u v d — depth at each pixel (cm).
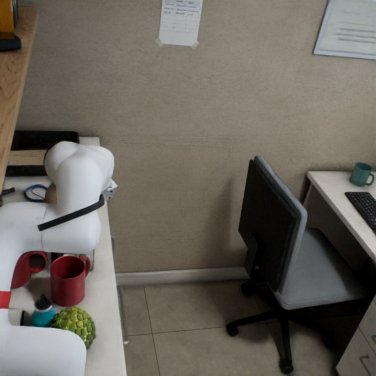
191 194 211.9
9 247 69.3
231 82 182.8
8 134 75.4
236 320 217.7
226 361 206.8
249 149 204.4
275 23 172.6
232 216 226.0
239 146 202.1
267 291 248.7
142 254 227.1
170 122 187.1
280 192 167.8
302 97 194.7
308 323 220.7
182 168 202.0
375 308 175.8
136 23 160.9
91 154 78.8
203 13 164.2
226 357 208.6
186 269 240.8
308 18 174.5
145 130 186.6
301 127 203.8
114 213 208.0
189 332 217.4
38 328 69.3
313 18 174.9
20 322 100.8
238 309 234.5
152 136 189.0
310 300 184.7
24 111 170.2
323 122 205.0
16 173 148.6
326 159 218.3
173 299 233.5
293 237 162.2
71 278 102.7
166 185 205.5
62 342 67.1
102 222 136.4
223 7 164.6
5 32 110.6
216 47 172.8
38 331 68.3
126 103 177.8
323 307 245.0
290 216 156.9
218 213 222.7
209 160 202.8
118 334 103.4
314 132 207.1
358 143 217.0
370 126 212.6
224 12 165.7
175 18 162.8
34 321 98.6
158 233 221.4
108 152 94.0
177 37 167.0
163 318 222.1
